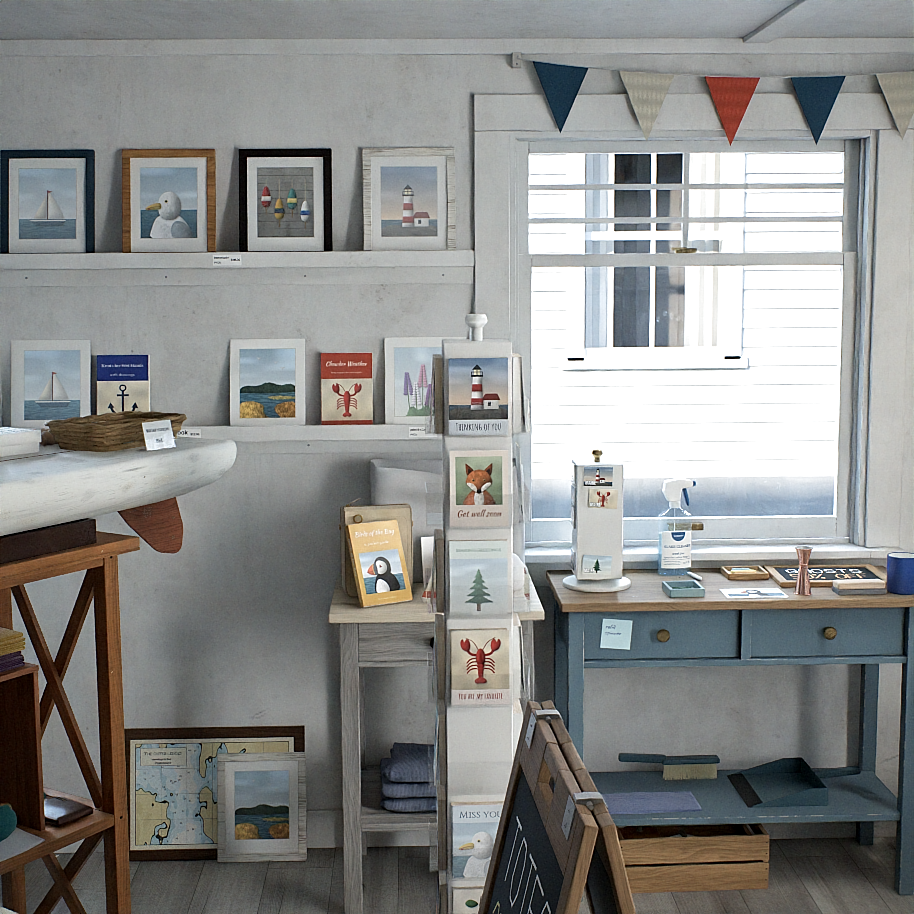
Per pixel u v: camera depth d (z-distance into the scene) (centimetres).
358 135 383.8
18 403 386.6
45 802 306.4
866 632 367.1
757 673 406.8
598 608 359.7
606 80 384.0
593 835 190.2
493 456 263.8
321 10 337.2
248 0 324.1
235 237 386.3
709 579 385.5
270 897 376.1
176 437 326.5
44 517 275.3
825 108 383.3
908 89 383.1
